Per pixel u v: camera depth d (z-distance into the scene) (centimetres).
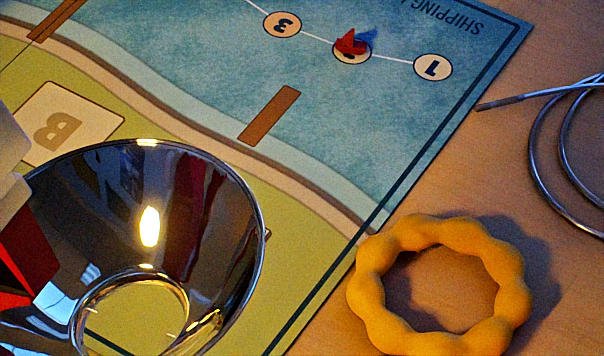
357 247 88.2
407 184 91.5
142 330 83.9
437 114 95.4
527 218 90.2
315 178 91.6
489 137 94.5
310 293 85.9
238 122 94.6
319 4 102.0
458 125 95.0
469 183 91.9
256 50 98.9
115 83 96.7
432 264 87.7
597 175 92.6
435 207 90.6
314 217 89.6
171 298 85.4
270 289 86.0
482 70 98.2
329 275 86.8
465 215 90.3
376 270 85.1
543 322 85.1
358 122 94.8
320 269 87.0
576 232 89.5
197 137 93.7
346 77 97.4
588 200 91.2
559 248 88.7
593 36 100.9
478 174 92.4
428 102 96.1
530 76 98.2
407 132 94.3
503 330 82.0
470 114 95.8
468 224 86.7
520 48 100.0
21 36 99.4
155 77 97.1
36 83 96.5
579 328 84.8
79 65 97.7
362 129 94.4
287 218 89.5
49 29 99.9
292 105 95.7
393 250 86.0
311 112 95.3
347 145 93.5
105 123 94.3
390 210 90.1
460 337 81.9
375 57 98.7
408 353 82.0
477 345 81.6
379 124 94.7
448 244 87.3
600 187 92.0
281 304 85.3
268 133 94.0
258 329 84.1
